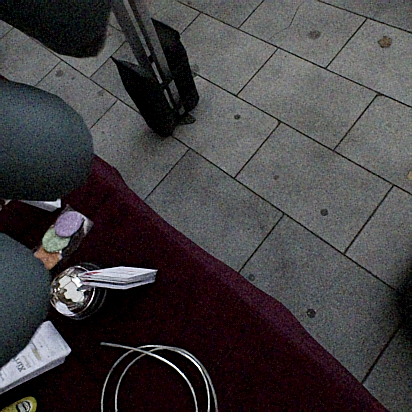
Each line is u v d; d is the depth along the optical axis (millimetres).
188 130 1393
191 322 410
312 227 1136
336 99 1300
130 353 412
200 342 400
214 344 395
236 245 1169
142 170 1368
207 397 371
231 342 392
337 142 1233
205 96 1441
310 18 1479
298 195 1189
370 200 1129
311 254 1104
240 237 1177
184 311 417
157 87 1101
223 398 373
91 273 348
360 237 1091
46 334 421
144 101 1114
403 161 1155
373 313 1003
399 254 1048
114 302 440
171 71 1148
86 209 503
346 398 352
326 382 360
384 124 1220
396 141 1187
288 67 1405
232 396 372
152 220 492
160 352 405
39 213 519
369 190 1142
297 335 492
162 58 1049
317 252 1103
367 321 999
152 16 1705
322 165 1212
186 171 1321
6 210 535
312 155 1235
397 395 921
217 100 1419
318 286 1063
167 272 440
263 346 384
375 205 1119
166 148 1383
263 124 1328
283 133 1294
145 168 1368
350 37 1396
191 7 1670
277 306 739
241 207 1217
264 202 1206
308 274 1083
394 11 1395
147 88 1064
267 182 1232
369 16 1414
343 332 1001
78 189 520
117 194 508
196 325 408
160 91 1129
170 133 1406
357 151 1203
